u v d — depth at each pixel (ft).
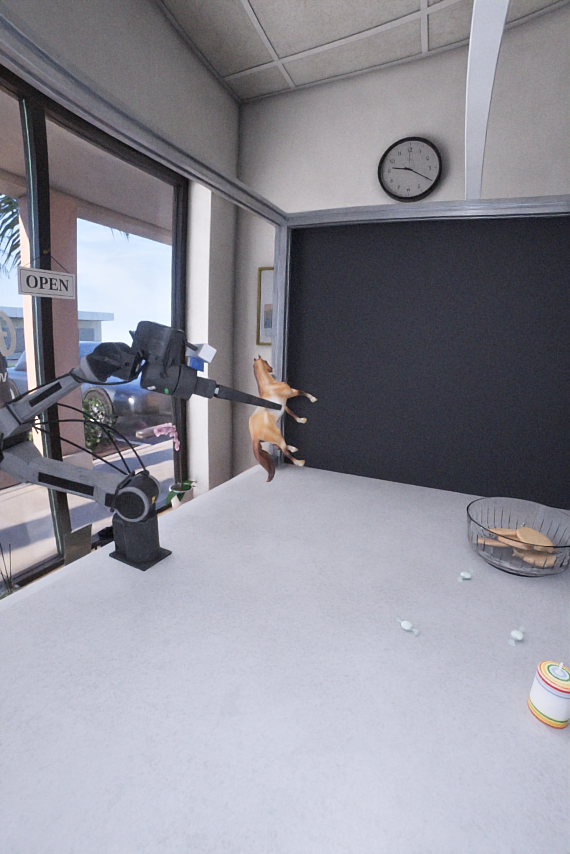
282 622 1.802
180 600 1.927
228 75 5.208
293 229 3.750
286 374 4.072
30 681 1.343
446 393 3.430
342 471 4.026
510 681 1.417
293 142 5.692
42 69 1.449
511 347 3.108
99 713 1.242
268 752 1.145
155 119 4.352
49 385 2.012
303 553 2.453
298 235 3.741
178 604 1.893
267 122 5.789
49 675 1.378
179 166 2.340
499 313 3.098
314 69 5.042
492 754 1.138
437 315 3.332
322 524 2.867
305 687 1.417
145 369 2.015
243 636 1.695
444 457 3.543
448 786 1.048
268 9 4.154
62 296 4.091
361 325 3.654
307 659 1.567
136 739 1.161
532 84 4.316
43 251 3.817
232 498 3.292
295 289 3.871
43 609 1.749
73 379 2.004
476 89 1.622
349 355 3.763
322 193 5.690
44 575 4.286
